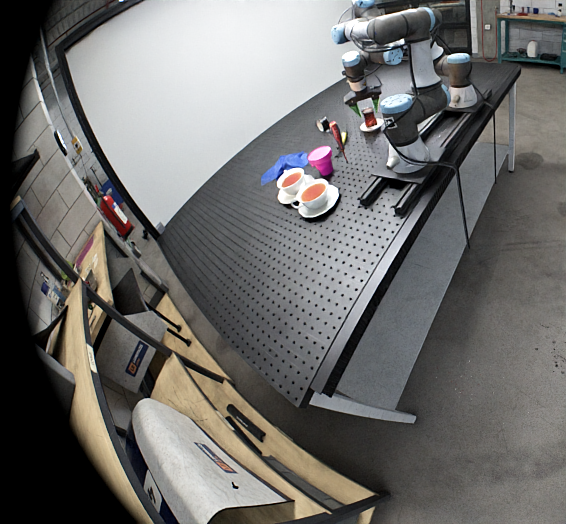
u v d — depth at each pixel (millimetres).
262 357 391
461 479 756
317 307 500
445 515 616
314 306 501
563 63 3984
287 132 1125
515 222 1846
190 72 648
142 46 359
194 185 797
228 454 345
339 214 710
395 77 1570
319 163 790
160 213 615
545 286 1489
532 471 783
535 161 2348
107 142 307
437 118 1053
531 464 808
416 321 1113
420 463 799
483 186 1768
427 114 758
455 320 1345
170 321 901
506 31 4319
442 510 634
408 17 585
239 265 557
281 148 1011
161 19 397
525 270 1571
